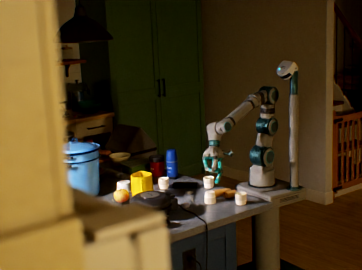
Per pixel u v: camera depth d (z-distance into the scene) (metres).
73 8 6.755
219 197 3.688
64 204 0.803
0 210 0.751
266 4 6.407
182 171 7.228
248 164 7.020
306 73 6.156
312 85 6.123
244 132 6.982
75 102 6.658
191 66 7.088
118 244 0.870
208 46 7.203
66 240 0.787
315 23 5.969
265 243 3.954
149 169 4.248
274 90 3.826
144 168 4.225
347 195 6.498
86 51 6.754
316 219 5.878
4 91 0.732
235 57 6.889
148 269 0.908
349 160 6.501
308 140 6.282
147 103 6.805
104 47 6.462
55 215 0.796
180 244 3.218
